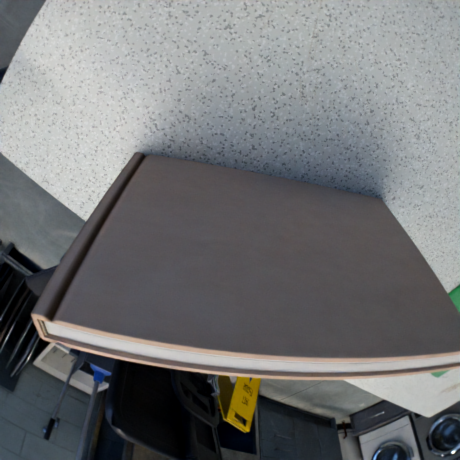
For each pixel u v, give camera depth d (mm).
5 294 1596
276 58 262
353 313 178
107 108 285
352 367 160
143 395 508
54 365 1680
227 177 301
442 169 321
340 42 252
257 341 149
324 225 261
